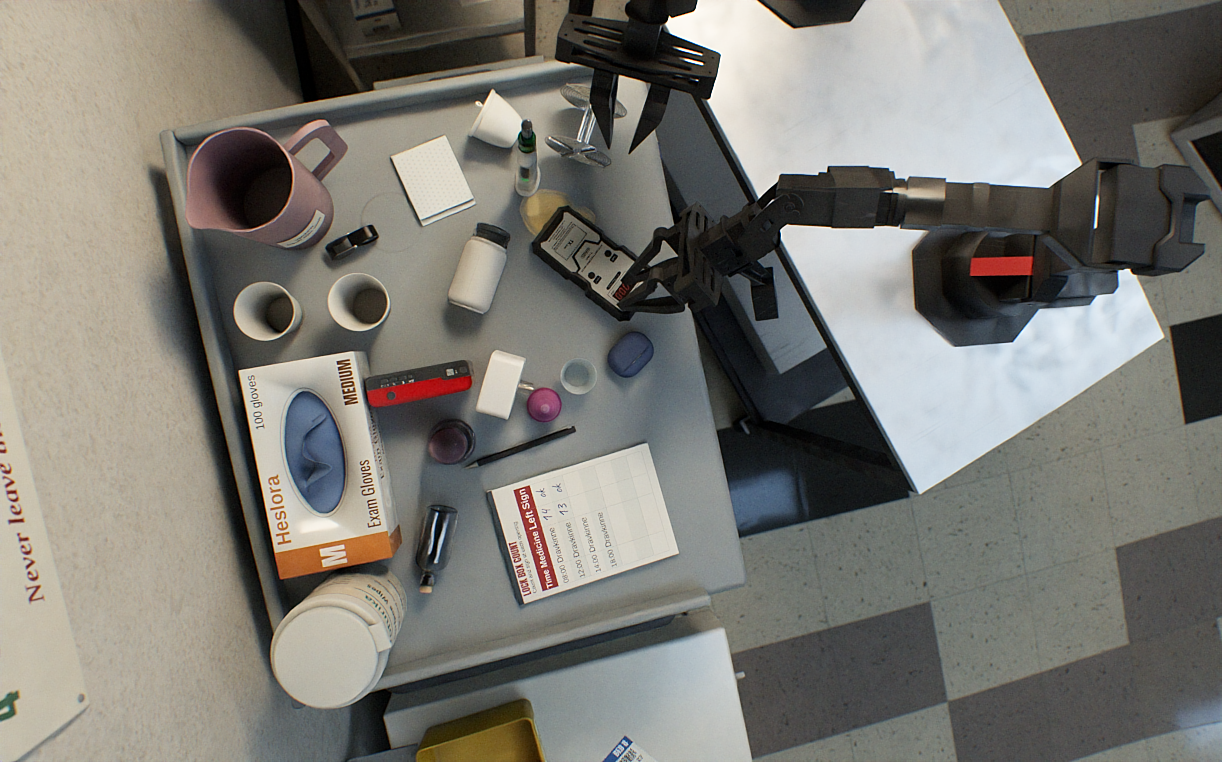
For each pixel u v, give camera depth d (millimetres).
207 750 737
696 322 1838
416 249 917
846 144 1073
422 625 928
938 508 2115
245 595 911
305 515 843
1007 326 1099
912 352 1092
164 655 702
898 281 1087
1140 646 2206
